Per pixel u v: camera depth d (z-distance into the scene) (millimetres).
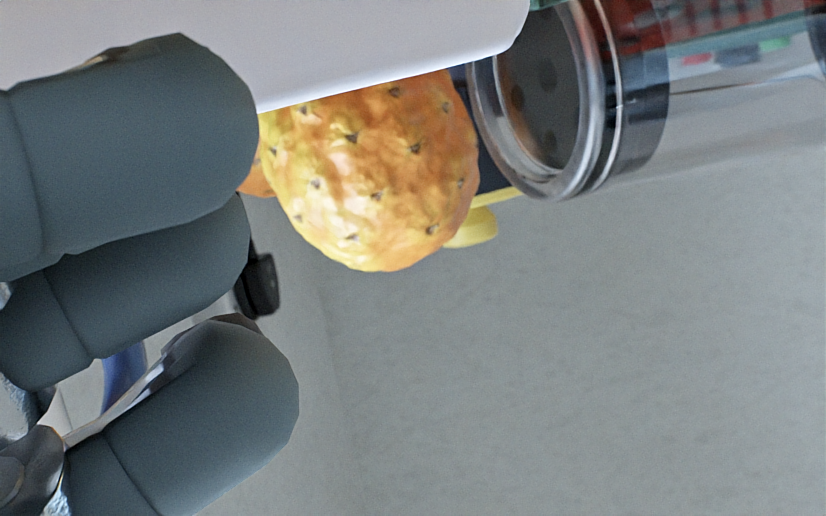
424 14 203
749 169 1380
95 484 145
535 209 1420
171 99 104
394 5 201
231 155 106
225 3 188
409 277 1454
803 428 1425
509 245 1431
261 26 191
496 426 1473
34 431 150
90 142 102
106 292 140
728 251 1400
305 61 194
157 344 1034
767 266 1397
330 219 539
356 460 1504
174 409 147
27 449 149
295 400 153
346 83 198
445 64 207
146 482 146
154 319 144
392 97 529
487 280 1442
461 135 548
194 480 148
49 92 102
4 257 104
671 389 1437
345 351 1480
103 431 148
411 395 1480
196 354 150
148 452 146
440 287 1451
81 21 178
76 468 146
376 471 1503
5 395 142
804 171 1373
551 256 1427
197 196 106
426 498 1501
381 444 1496
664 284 1416
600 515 1476
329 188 533
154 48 107
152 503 147
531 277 1435
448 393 1473
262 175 723
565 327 1440
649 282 1418
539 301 1439
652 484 1460
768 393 1423
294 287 1392
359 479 1507
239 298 1119
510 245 1431
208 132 105
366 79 200
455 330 1458
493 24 210
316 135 531
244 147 108
